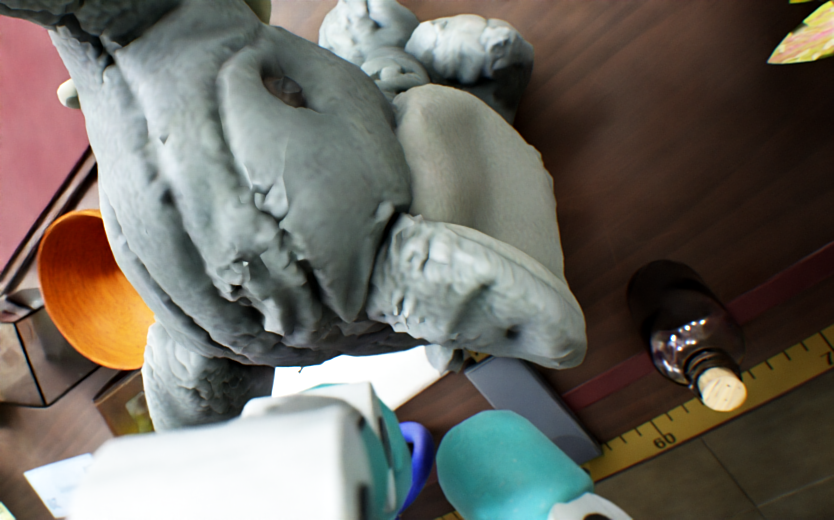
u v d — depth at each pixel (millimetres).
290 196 119
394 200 132
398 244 132
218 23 131
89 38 128
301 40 150
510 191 174
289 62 142
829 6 128
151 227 127
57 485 581
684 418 270
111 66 131
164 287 134
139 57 126
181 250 127
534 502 63
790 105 210
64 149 407
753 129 220
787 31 202
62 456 558
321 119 129
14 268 485
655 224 253
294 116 126
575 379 295
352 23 263
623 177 255
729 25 213
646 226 256
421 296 128
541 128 267
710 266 245
